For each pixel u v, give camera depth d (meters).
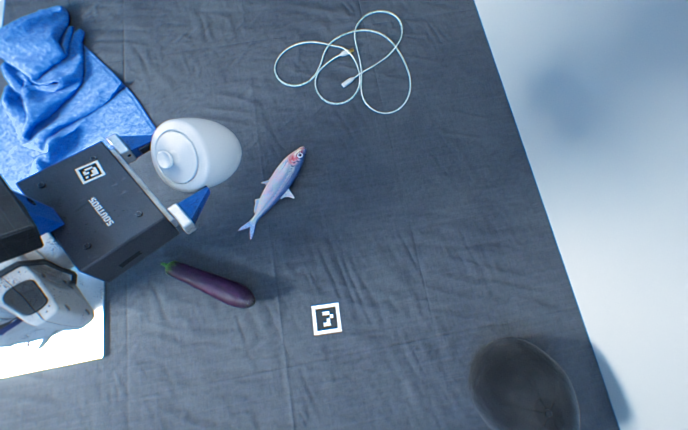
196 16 0.868
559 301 0.696
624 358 0.596
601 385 0.656
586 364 0.665
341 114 0.800
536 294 0.699
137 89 0.810
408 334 0.675
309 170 0.763
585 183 0.615
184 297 0.688
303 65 0.834
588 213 0.621
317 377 0.653
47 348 0.652
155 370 0.652
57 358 0.647
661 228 0.485
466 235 0.729
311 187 0.752
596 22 0.533
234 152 0.396
